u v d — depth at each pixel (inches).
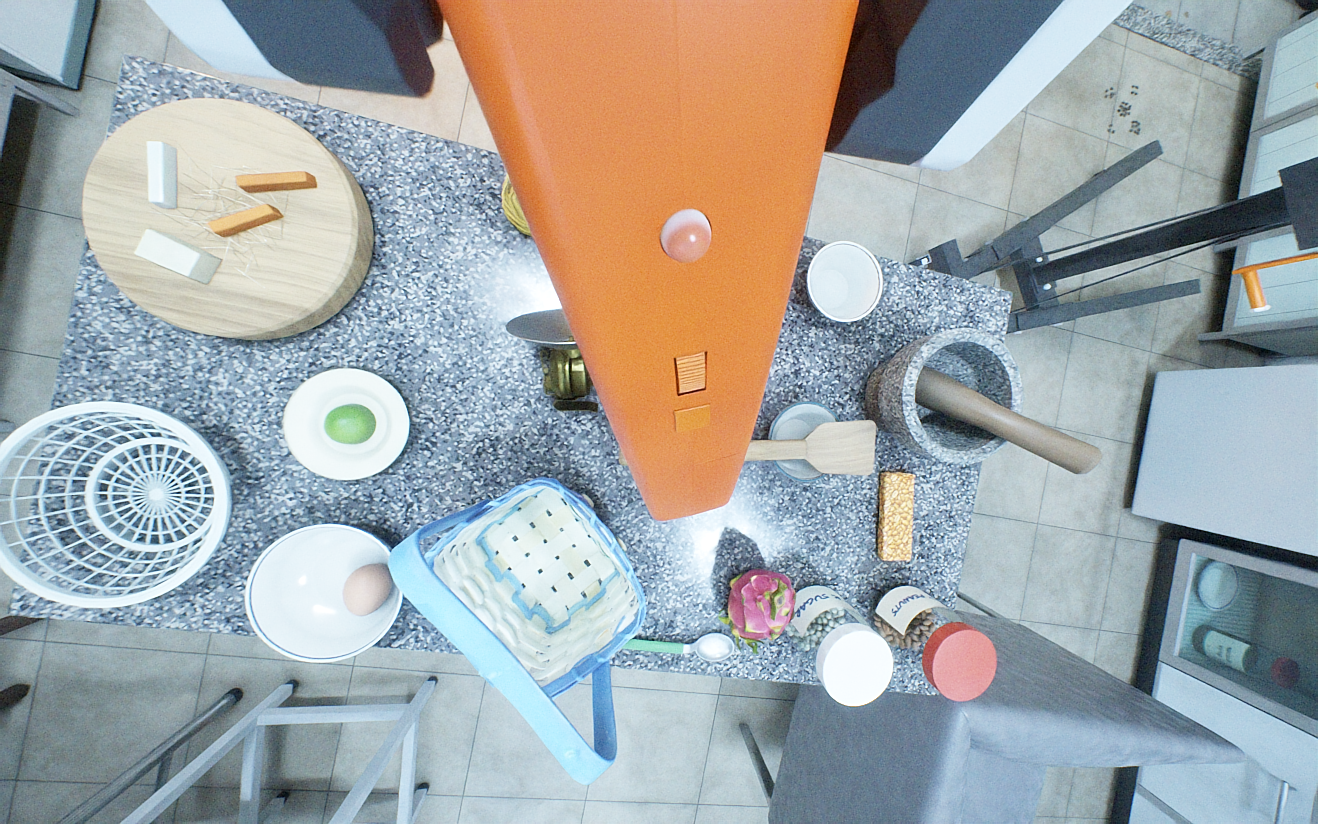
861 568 20.49
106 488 15.57
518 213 16.88
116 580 15.68
